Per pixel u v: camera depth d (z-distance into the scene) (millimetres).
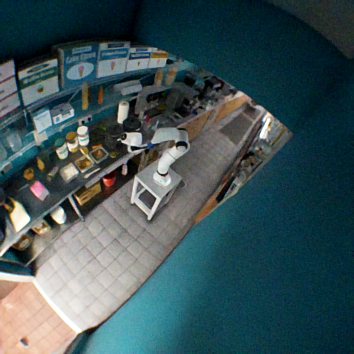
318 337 59
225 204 1506
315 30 380
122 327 727
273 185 728
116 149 1734
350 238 144
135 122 1765
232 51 832
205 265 738
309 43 473
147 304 872
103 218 2100
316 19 264
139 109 2111
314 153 483
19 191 1039
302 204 387
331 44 364
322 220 258
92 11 655
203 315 366
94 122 1754
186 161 3257
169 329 406
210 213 1884
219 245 809
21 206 979
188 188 2887
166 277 1154
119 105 1806
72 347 566
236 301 319
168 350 278
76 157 1500
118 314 1159
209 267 676
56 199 1183
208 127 4291
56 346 660
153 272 1837
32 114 783
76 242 1757
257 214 674
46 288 1190
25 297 924
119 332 661
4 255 820
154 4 817
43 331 730
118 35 1069
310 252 232
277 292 230
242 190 1290
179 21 858
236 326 230
